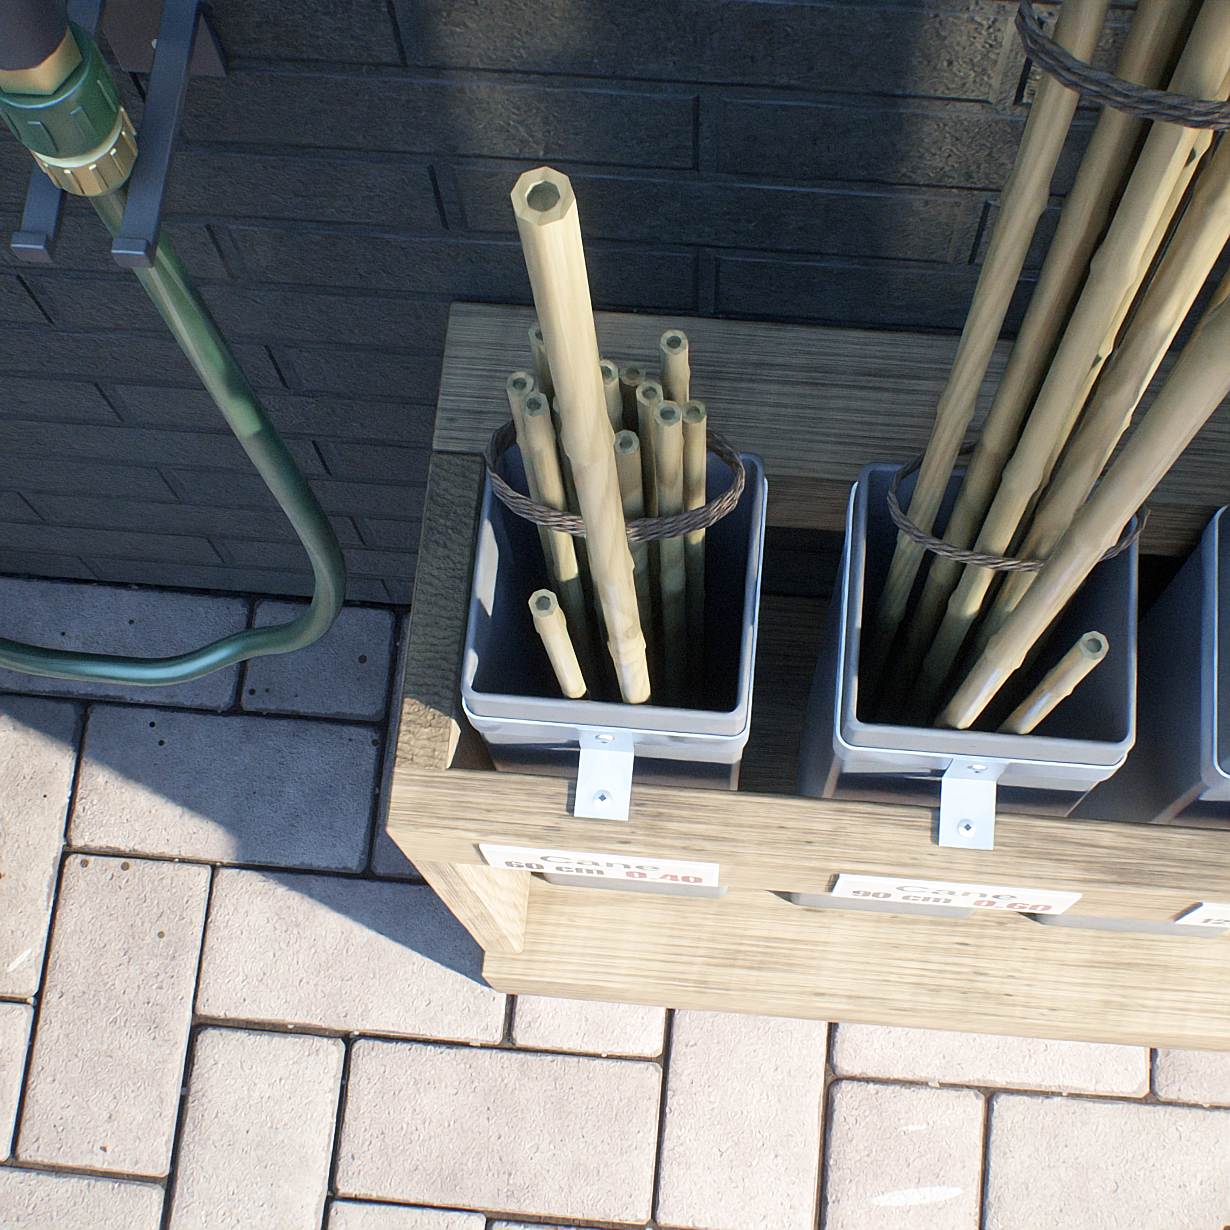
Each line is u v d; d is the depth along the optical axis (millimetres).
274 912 1302
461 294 877
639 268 837
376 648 1354
